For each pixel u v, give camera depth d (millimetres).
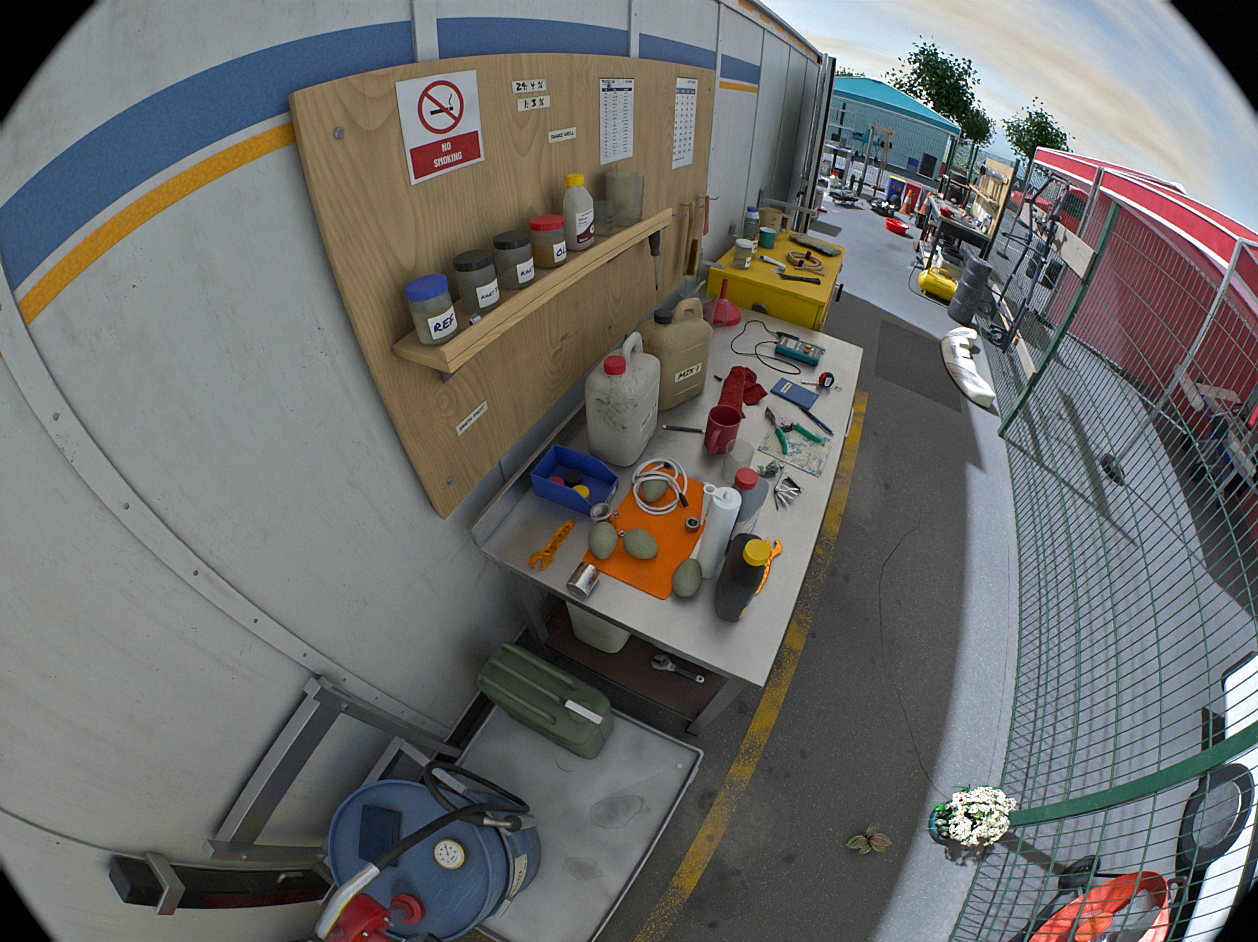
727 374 1358
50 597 194
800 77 1930
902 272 4169
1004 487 2184
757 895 1063
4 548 123
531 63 506
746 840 1196
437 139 467
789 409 1264
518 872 831
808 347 1417
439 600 1029
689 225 1284
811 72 2105
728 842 1195
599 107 709
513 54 467
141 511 320
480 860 674
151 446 321
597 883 1038
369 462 687
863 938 896
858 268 4057
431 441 760
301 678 662
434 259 587
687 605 887
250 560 512
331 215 400
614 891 1022
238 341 393
